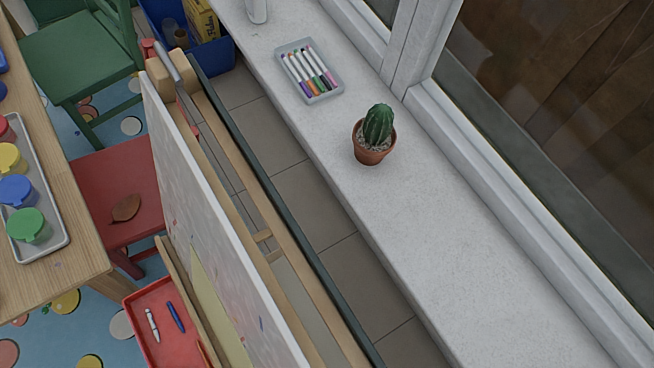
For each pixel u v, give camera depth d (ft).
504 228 2.873
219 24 5.632
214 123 1.572
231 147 1.532
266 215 1.431
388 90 3.316
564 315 2.643
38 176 2.896
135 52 4.376
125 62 4.417
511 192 2.792
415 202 2.906
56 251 2.693
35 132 3.052
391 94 3.301
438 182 2.989
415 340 4.410
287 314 1.293
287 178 5.118
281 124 5.452
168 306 2.849
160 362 2.719
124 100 5.417
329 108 3.195
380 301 4.558
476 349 2.511
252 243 1.385
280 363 1.345
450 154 3.021
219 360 2.356
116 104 5.382
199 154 1.511
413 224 2.832
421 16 2.623
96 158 3.908
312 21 3.577
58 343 4.127
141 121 5.301
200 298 2.410
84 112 5.293
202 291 2.232
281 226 1.414
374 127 2.628
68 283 2.614
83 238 2.743
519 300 2.662
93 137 4.829
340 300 1.253
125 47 4.504
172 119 1.561
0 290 2.564
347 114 3.184
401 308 4.543
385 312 4.511
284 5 3.634
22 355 4.057
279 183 5.080
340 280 4.624
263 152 5.250
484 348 2.517
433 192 2.951
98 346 4.144
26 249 2.674
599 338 2.561
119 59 4.428
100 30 4.579
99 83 4.334
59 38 4.487
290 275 3.585
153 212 3.723
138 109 5.375
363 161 2.946
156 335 2.763
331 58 3.414
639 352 2.400
